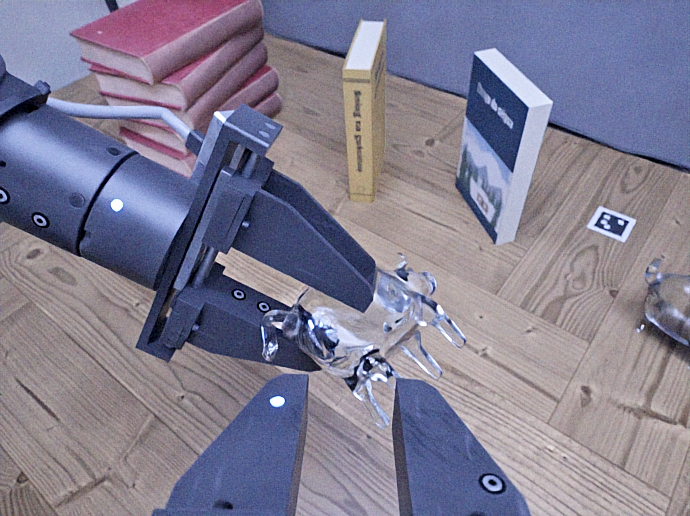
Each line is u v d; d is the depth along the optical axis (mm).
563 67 674
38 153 213
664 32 572
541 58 680
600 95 664
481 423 440
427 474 154
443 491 149
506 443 427
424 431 172
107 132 771
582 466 412
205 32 607
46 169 213
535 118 458
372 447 430
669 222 592
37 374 492
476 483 152
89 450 439
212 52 633
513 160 495
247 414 177
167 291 254
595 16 613
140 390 475
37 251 605
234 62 668
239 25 646
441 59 779
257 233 229
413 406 185
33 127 216
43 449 441
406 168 681
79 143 222
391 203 635
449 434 172
